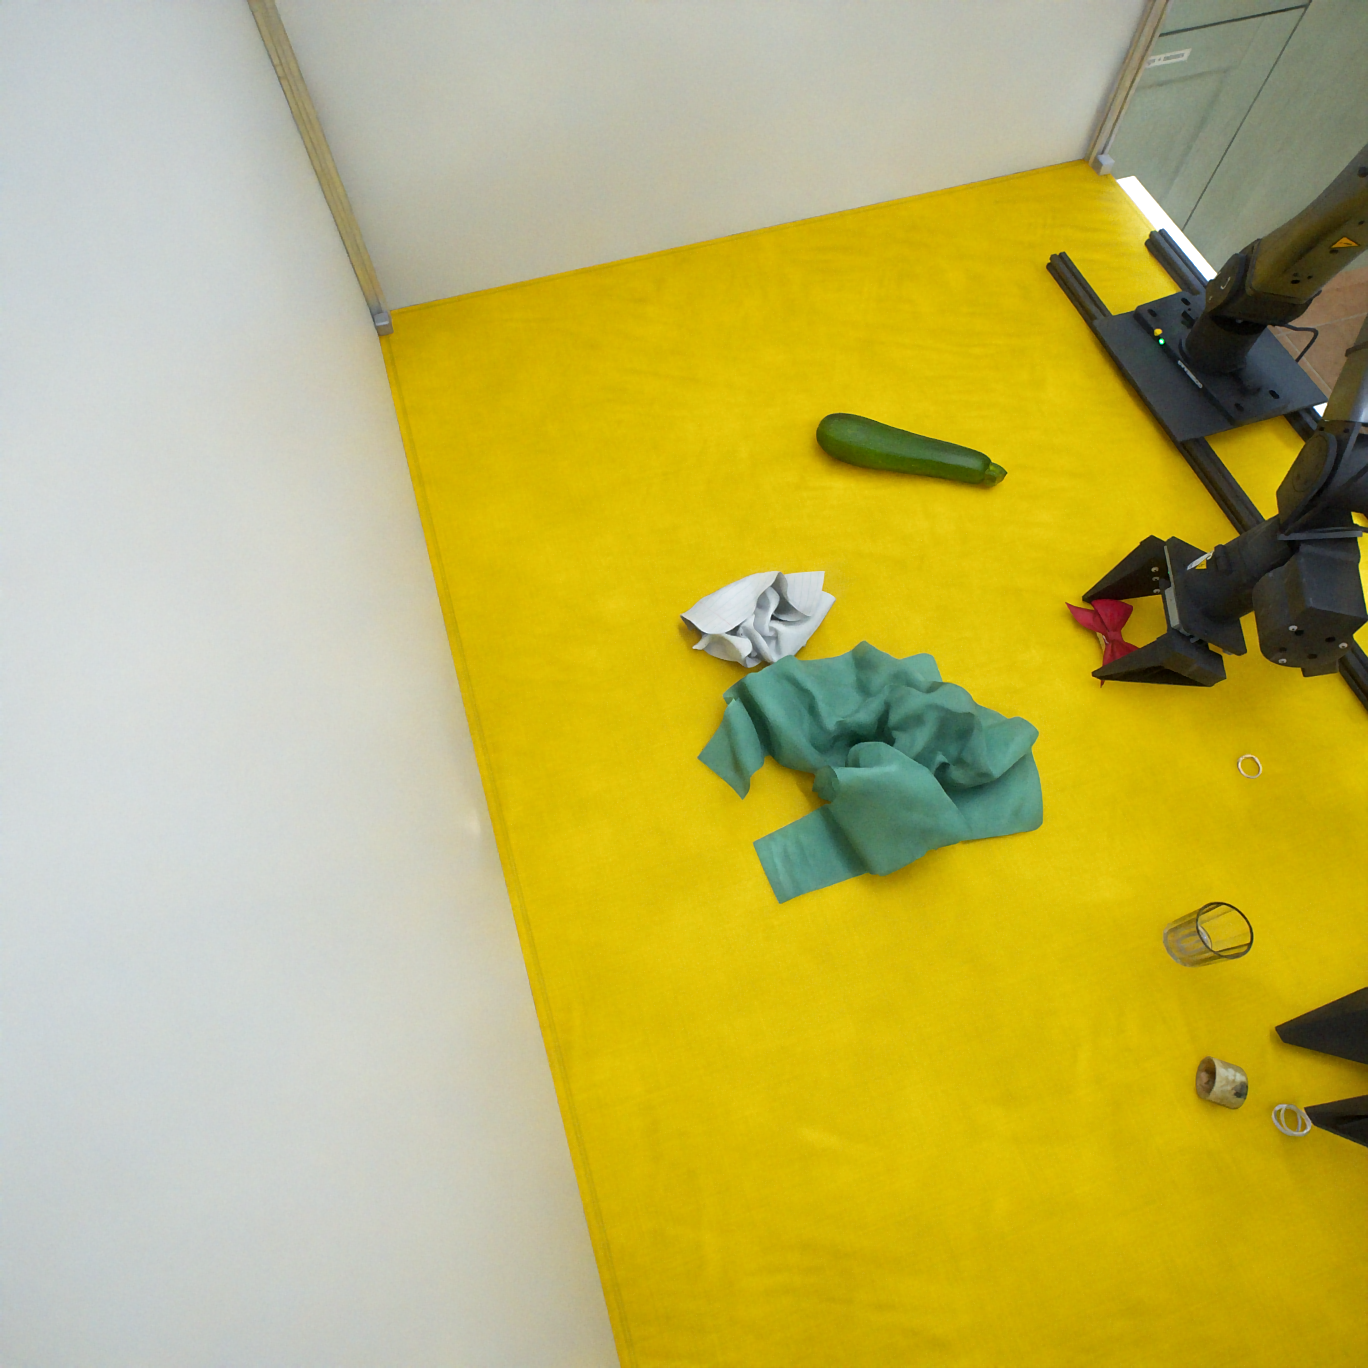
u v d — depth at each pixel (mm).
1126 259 1142
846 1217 673
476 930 572
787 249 1150
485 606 912
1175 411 994
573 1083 714
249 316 437
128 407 255
